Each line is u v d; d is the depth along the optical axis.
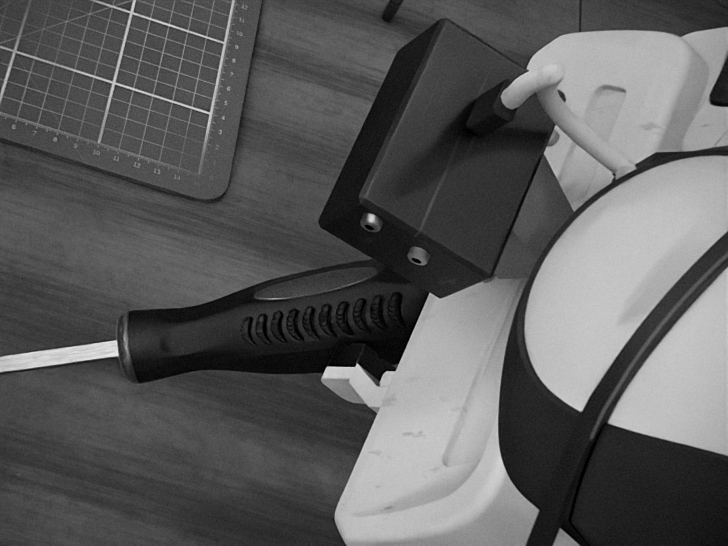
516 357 0.372
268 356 0.637
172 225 0.833
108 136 0.849
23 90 0.848
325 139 0.899
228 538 0.745
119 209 0.829
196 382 0.786
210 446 0.769
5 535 0.712
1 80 0.847
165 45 0.896
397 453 0.559
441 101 0.514
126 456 0.752
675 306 0.340
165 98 0.875
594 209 0.378
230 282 0.825
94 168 0.836
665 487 0.335
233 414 0.782
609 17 1.031
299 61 0.925
